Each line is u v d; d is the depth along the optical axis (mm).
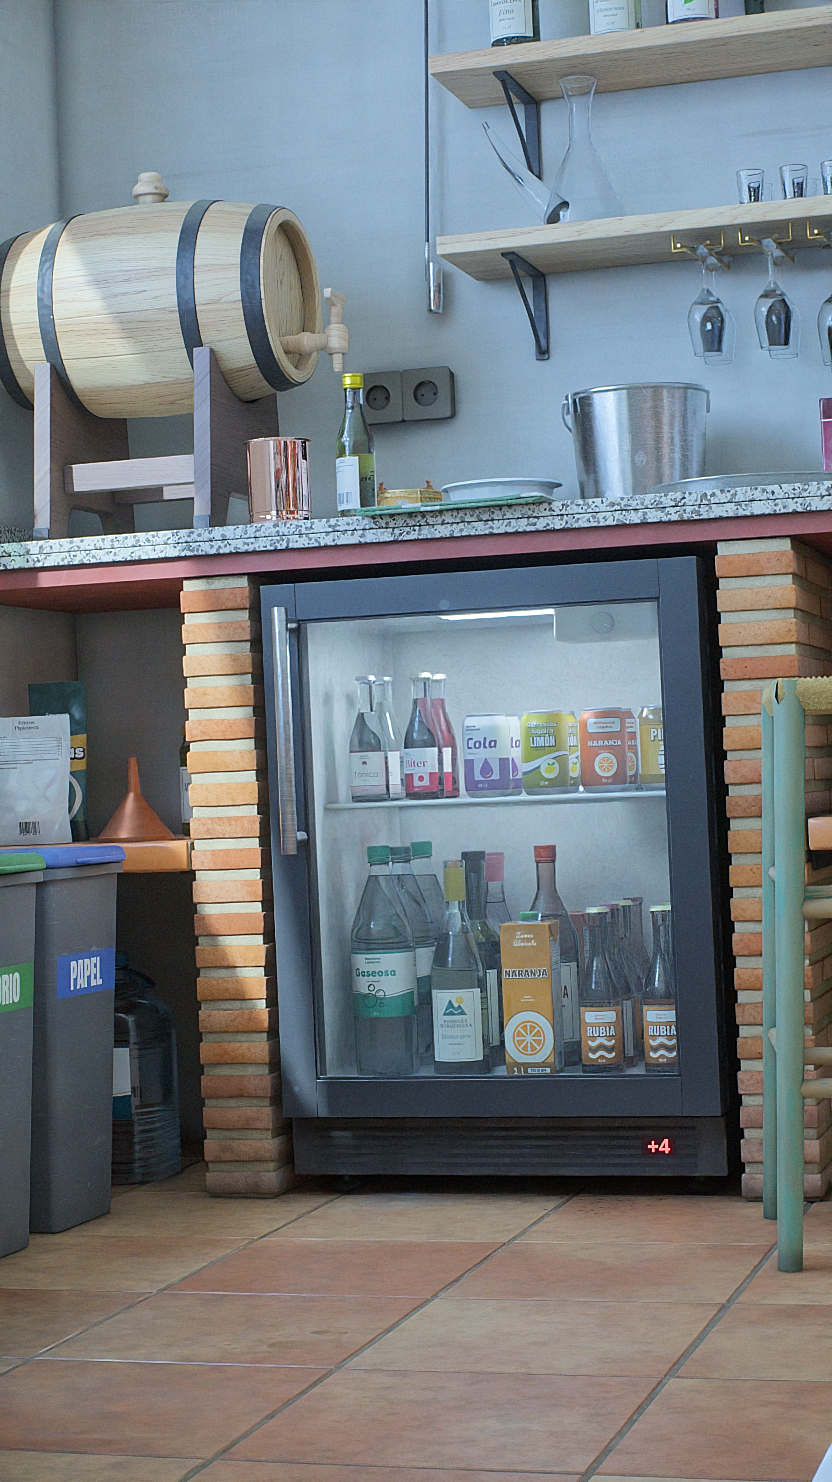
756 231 3618
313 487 3980
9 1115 3083
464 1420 2198
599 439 3582
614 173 3838
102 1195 3346
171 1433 2195
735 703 3245
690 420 3583
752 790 3242
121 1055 3601
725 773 3248
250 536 3424
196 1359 2480
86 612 4060
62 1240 3175
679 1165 3283
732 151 3784
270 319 3581
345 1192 3467
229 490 3630
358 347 3958
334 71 3971
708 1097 3238
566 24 3860
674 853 3252
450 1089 3340
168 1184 3595
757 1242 2963
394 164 3941
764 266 3770
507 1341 2501
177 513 4048
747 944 3239
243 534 3427
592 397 3584
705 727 3252
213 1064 3459
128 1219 3313
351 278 3962
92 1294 2825
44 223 4047
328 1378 2377
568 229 3633
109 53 4085
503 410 3889
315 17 3980
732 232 3619
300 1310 2692
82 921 3290
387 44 3945
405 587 3359
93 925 3321
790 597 3223
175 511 4049
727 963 3328
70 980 3255
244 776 3447
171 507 4051
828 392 3742
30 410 3811
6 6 3945
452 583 3340
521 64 3666
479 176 3901
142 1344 2557
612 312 3839
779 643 3232
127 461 3651
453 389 3906
